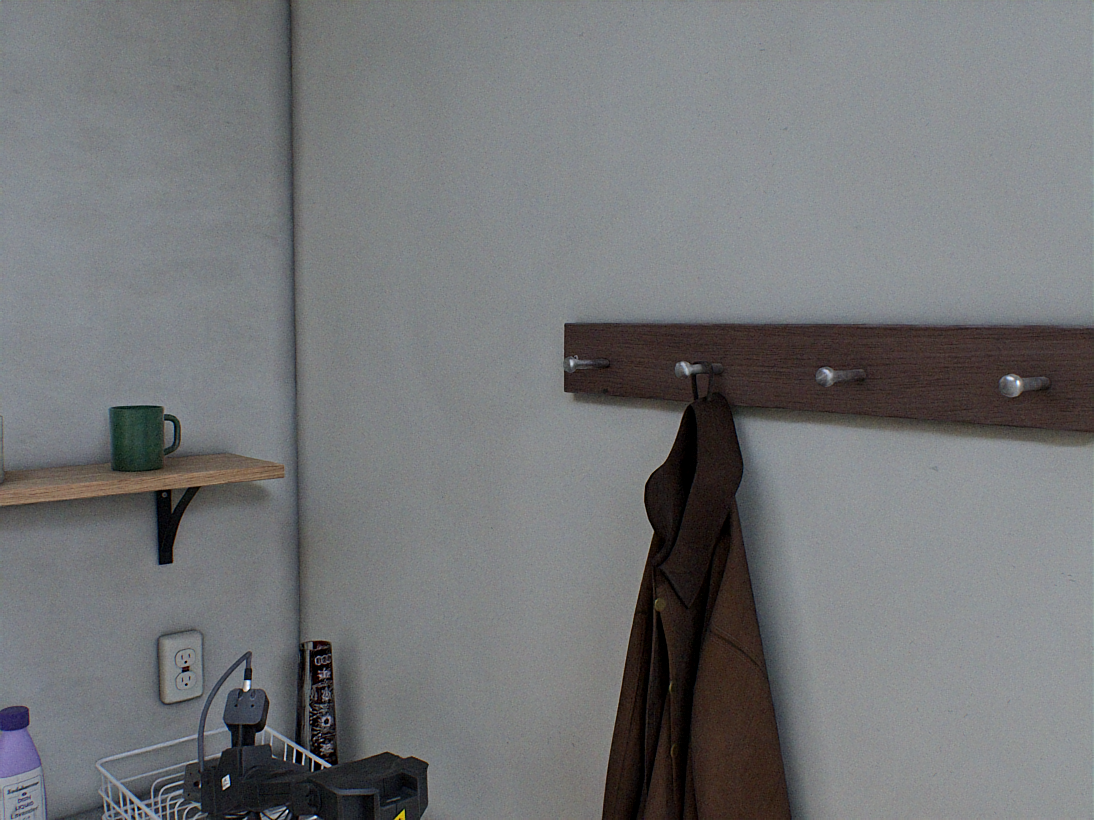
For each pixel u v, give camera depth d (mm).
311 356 1940
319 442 1934
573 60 1393
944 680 1047
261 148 1917
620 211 1343
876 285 1081
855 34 1085
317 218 1900
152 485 1621
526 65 1462
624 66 1326
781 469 1180
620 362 1328
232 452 1917
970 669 1027
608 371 1345
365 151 1773
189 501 1776
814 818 1170
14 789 1600
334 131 1842
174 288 1831
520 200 1486
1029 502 976
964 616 1029
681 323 1253
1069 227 938
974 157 999
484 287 1555
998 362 971
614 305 1359
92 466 1728
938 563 1046
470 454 1600
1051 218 949
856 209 1094
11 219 1658
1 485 1527
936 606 1050
